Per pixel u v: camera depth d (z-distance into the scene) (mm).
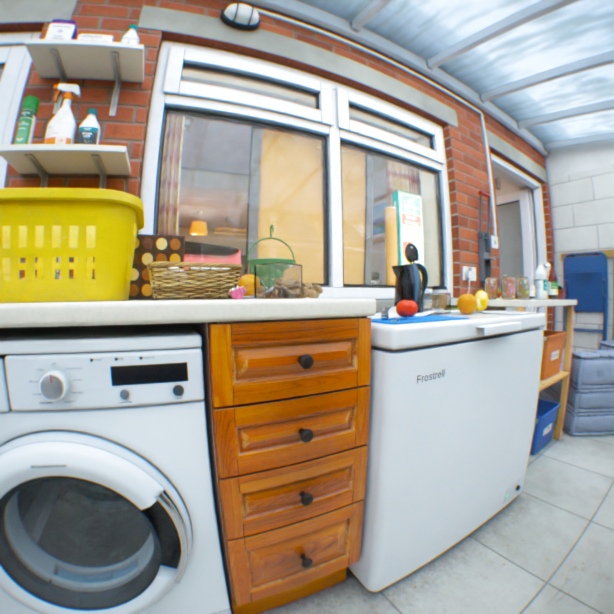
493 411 891
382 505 699
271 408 609
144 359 511
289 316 612
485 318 853
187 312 525
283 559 631
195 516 557
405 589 738
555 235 2453
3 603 348
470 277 1752
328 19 1264
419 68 1572
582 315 2242
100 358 476
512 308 2787
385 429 696
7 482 358
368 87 1440
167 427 536
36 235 679
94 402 470
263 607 676
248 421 588
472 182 1824
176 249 902
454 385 783
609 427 1430
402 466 708
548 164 2424
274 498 618
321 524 672
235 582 574
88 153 764
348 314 674
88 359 466
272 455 612
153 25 949
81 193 496
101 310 460
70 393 451
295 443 641
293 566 643
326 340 665
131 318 483
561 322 2436
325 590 762
